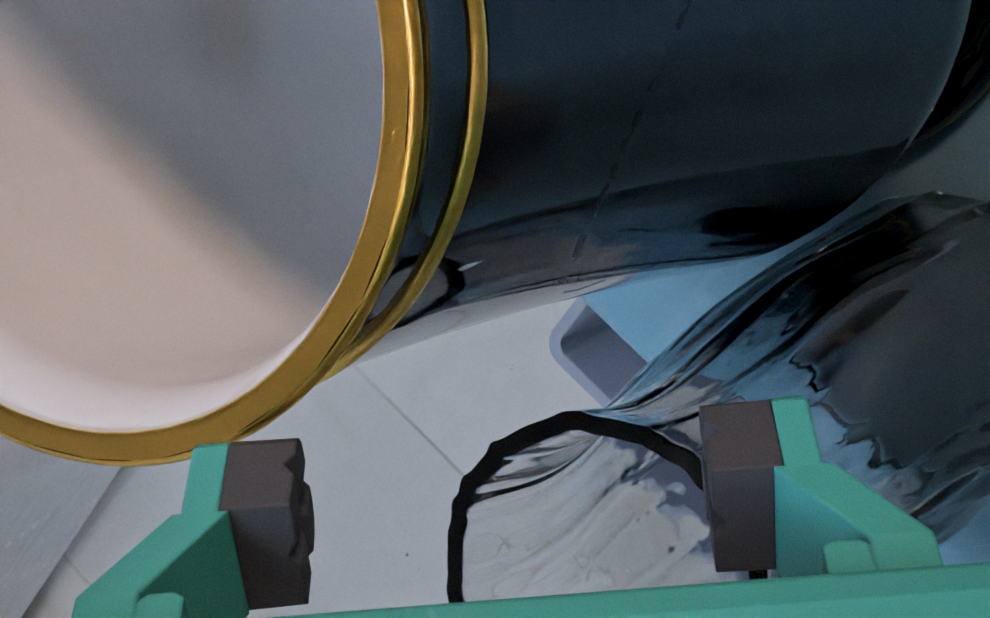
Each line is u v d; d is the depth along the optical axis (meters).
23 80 0.361
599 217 0.334
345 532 1.814
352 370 1.771
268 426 1.832
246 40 0.426
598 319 1.265
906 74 0.409
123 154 0.378
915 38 0.406
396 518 1.782
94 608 0.250
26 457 1.695
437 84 0.271
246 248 0.384
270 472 0.272
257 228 0.393
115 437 0.299
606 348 1.265
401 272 0.285
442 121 0.274
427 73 0.267
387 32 0.259
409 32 0.258
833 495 0.256
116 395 0.308
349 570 1.822
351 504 1.804
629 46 0.316
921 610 0.225
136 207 0.372
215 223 0.385
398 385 1.750
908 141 0.434
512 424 1.699
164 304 0.350
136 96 0.388
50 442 0.305
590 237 0.338
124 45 0.387
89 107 0.375
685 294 0.578
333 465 1.804
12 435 0.309
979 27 0.505
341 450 1.796
